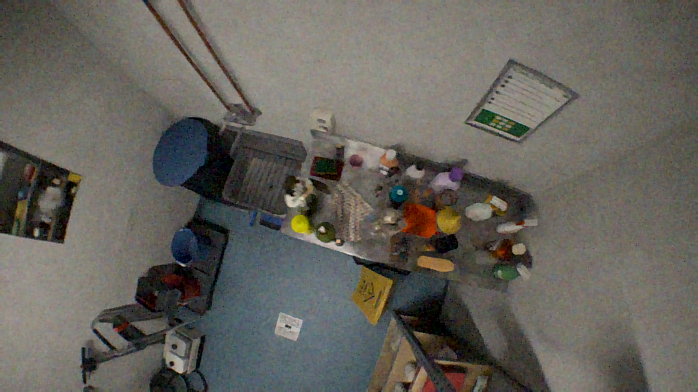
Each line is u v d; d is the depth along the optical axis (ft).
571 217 2.346
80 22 1.503
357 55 1.944
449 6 1.215
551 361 1.836
